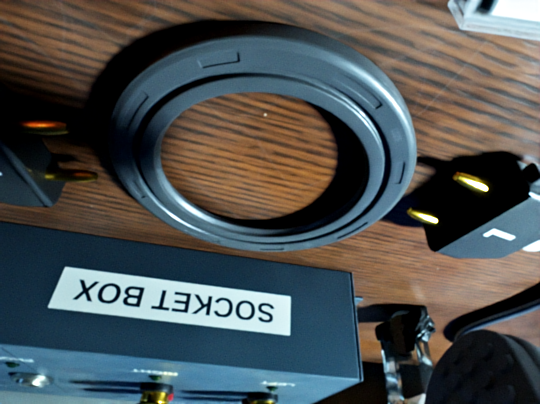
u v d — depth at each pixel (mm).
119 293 137
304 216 132
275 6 73
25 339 122
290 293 153
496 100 89
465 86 86
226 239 135
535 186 98
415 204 123
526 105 89
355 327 151
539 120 93
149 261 147
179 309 138
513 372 53
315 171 112
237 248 140
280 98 91
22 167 98
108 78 88
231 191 122
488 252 120
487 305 190
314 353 140
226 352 133
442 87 86
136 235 148
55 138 106
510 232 110
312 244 134
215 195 124
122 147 98
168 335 132
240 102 92
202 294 144
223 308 142
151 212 123
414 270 162
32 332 123
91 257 143
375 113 85
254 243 136
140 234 147
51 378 162
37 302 129
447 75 84
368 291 183
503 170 104
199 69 78
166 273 146
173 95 84
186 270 149
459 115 93
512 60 80
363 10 73
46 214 138
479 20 73
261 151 106
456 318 207
